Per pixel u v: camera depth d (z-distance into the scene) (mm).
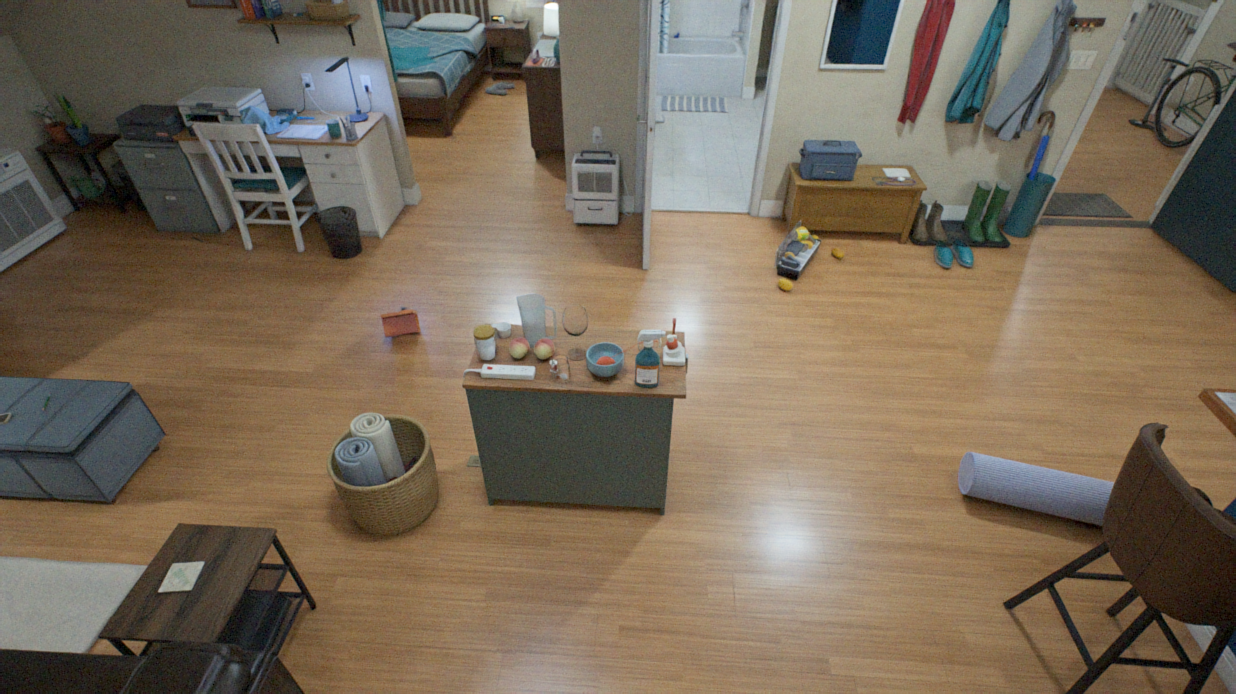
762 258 4530
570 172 4892
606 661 2347
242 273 4356
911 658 2361
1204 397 1987
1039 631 2444
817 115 4498
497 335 2626
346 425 3261
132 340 3790
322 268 4409
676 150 6018
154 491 2940
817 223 4632
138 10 4358
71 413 2737
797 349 3744
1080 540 2754
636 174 4852
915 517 2839
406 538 2747
